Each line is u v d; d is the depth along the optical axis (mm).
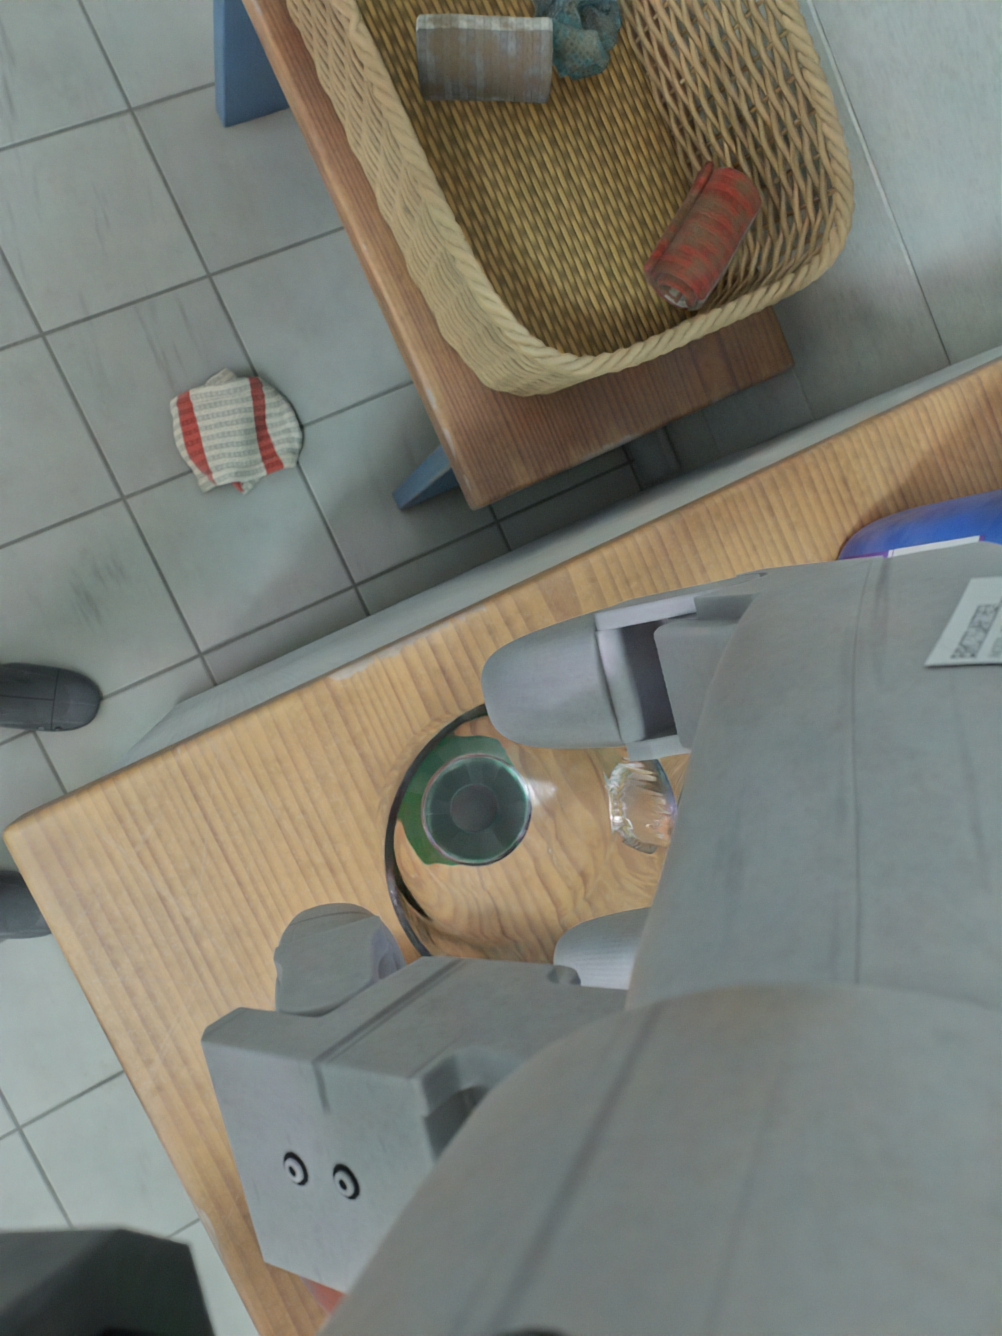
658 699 180
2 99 1200
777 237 860
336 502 1296
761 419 1109
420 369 883
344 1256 105
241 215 1267
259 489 1272
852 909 66
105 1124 1228
